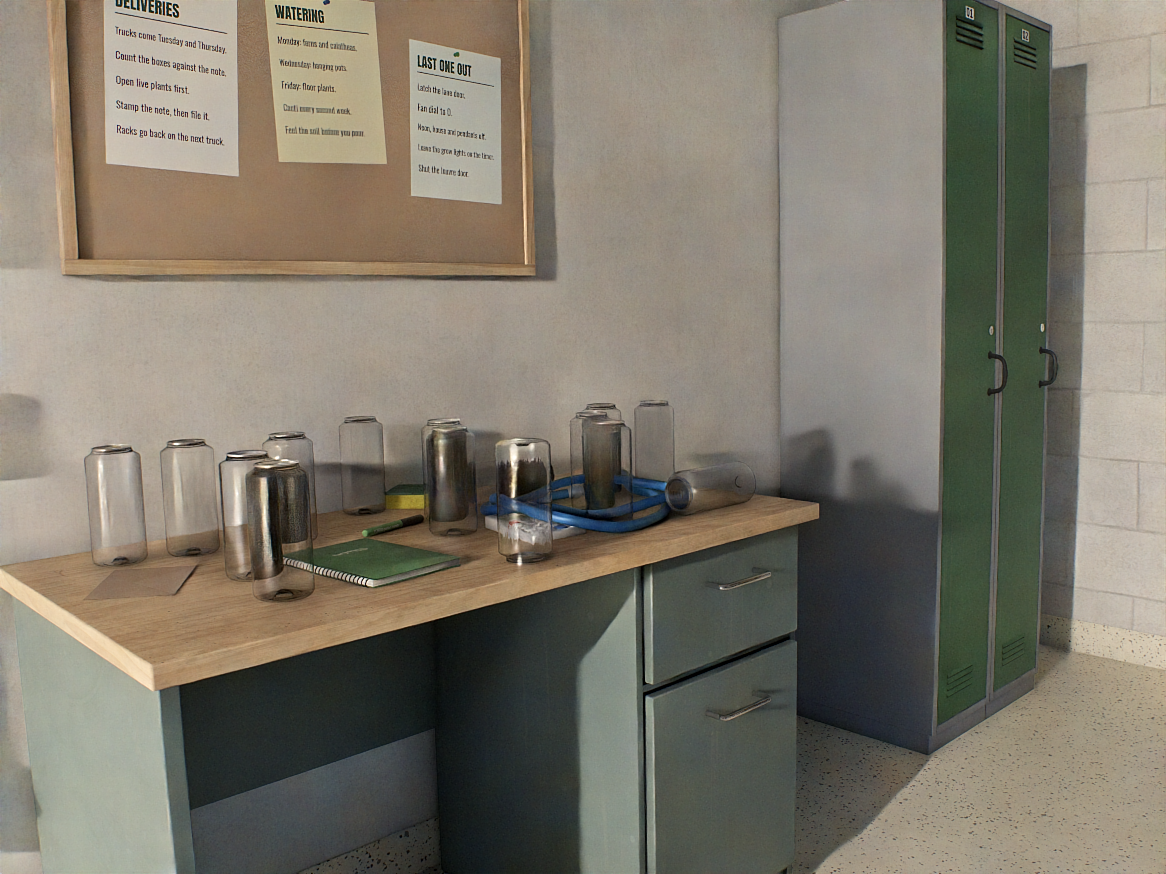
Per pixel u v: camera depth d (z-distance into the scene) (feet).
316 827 6.091
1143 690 9.333
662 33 7.636
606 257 7.399
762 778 5.853
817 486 8.685
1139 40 9.467
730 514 5.646
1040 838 6.798
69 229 4.878
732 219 8.324
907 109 7.762
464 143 6.439
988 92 8.038
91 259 4.980
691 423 8.147
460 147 6.421
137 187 5.105
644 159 7.594
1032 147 8.634
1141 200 9.610
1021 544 8.981
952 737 8.416
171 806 3.534
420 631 6.352
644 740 5.254
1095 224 9.942
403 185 6.164
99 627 3.788
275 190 5.611
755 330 8.621
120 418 5.167
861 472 8.363
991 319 8.300
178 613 3.959
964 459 8.136
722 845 5.644
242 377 5.600
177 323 5.334
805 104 8.409
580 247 7.222
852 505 8.454
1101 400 10.065
